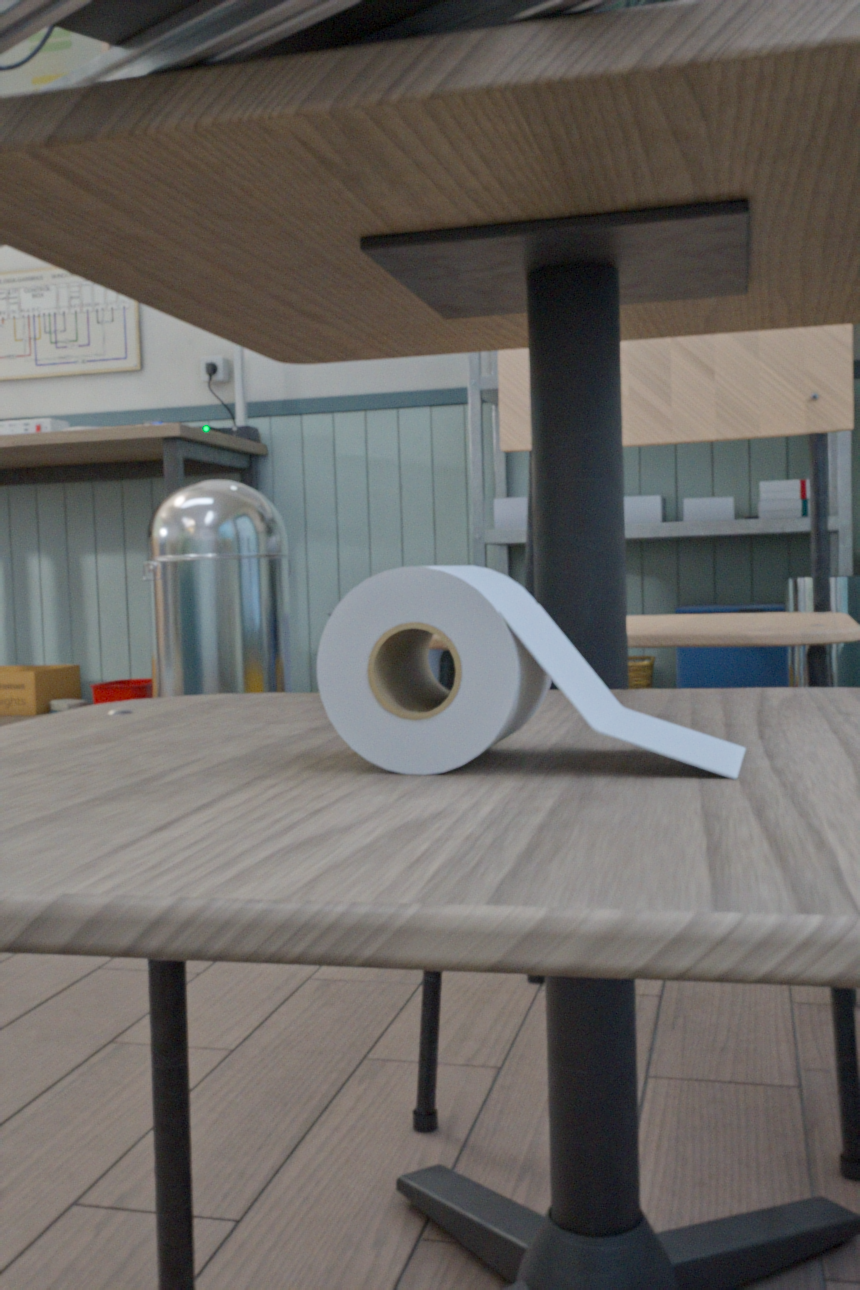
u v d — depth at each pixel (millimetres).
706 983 1582
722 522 3041
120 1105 1270
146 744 458
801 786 330
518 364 1525
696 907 217
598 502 803
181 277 829
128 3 537
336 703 374
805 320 1046
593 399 799
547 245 745
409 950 222
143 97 558
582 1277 820
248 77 545
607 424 804
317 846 276
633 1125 837
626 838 274
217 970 1698
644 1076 1300
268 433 3672
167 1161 635
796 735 427
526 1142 1159
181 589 2838
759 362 1454
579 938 215
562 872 245
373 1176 1103
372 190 654
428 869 251
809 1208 973
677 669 3124
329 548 3649
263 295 889
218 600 2830
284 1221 1031
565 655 390
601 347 800
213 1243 1000
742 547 3370
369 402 3589
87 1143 1186
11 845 287
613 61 508
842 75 519
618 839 273
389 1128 1197
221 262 793
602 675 809
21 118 572
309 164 610
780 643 1059
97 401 3801
